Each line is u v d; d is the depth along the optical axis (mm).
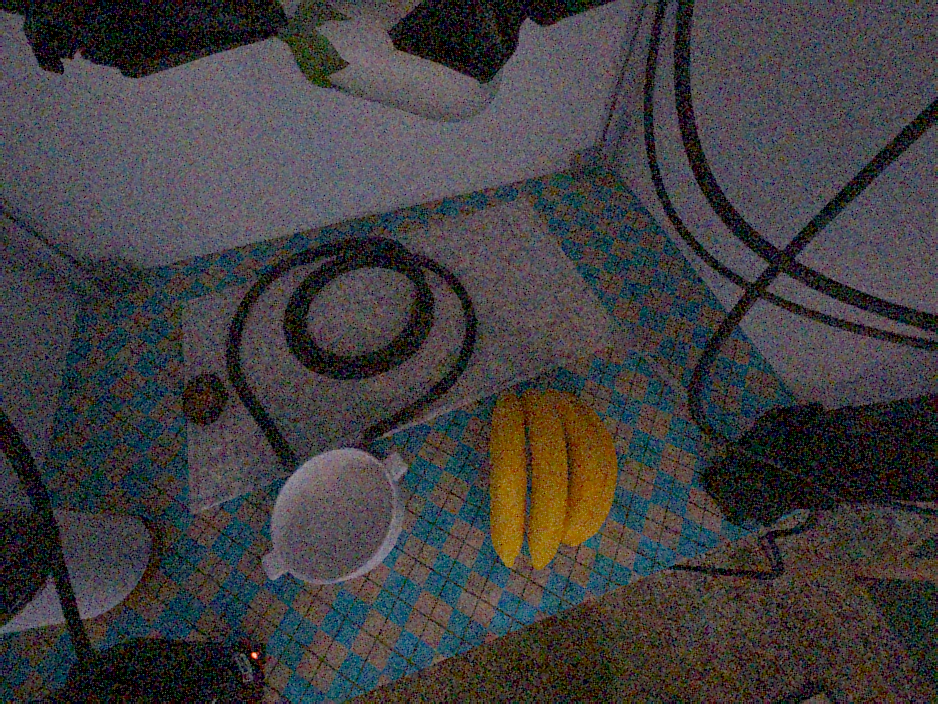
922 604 718
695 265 558
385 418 453
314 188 555
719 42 429
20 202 452
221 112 439
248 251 593
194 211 527
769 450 296
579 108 582
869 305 138
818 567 815
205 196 515
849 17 317
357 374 467
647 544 388
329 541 388
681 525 396
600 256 577
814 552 1061
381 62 256
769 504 315
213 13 169
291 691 336
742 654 955
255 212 557
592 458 357
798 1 347
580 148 647
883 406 253
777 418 327
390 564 382
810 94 359
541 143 613
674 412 455
